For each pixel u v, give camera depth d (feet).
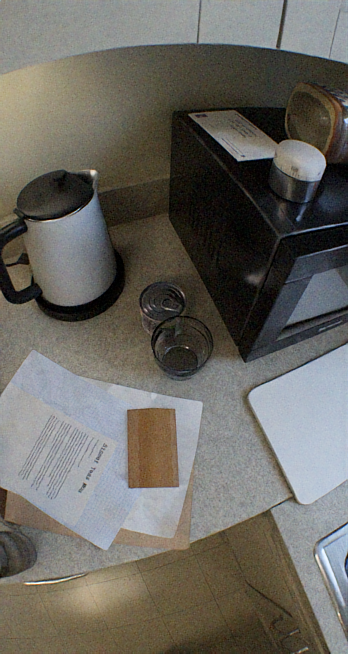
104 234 1.698
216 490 1.503
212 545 3.794
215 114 1.582
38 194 1.422
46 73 1.266
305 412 1.676
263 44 0.611
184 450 1.585
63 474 1.488
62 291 1.756
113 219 2.275
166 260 2.185
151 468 1.504
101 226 1.641
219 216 1.525
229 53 1.475
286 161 1.085
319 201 1.237
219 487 1.511
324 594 1.189
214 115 1.574
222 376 1.803
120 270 2.055
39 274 1.695
